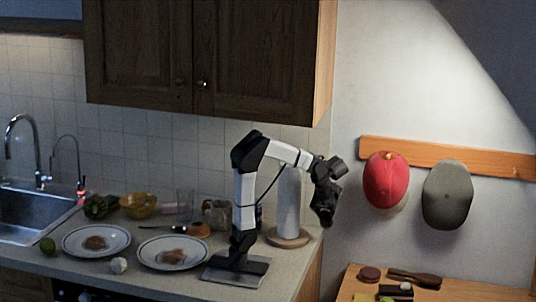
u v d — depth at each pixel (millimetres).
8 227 2721
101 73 2133
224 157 2474
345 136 2319
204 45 1997
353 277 2361
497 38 2055
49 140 2681
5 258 2153
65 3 2454
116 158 2615
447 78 2147
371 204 2258
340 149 2341
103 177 2665
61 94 2587
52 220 2668
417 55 2150
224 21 1957
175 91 2078
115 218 2466
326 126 2317
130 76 2110
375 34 2166
